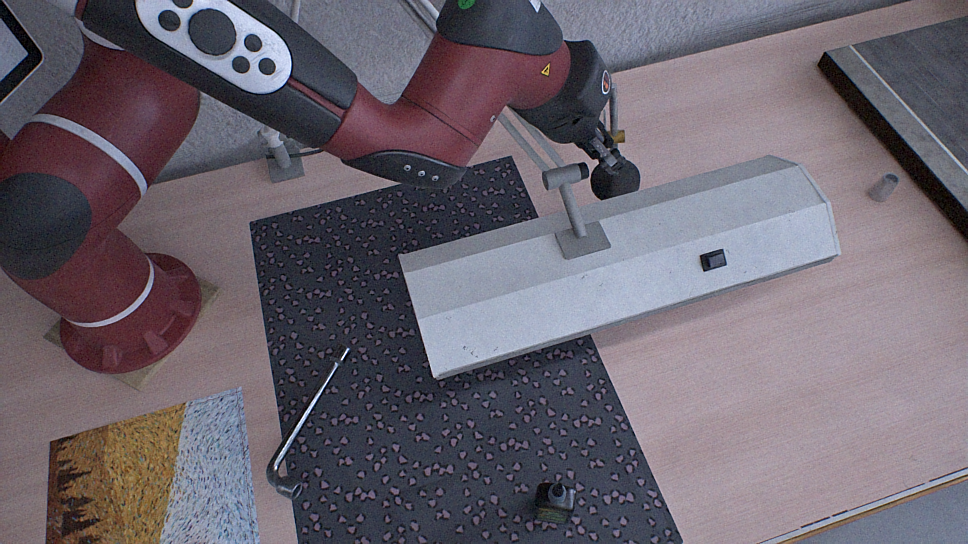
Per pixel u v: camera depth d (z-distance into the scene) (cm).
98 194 70.8
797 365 95.8
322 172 117.3
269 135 108.7
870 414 91.7
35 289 78.1
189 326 98.8
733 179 86.0
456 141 56.4
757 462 88.5
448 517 85.5
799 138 119.1
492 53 54.6
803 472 87.7
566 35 125.4
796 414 91.9
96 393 95.8
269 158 114.3
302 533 84.9
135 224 112.0
